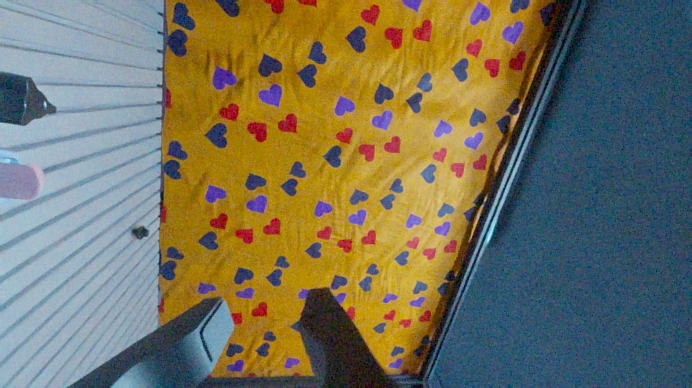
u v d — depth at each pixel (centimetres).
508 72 86.9
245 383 103.2
